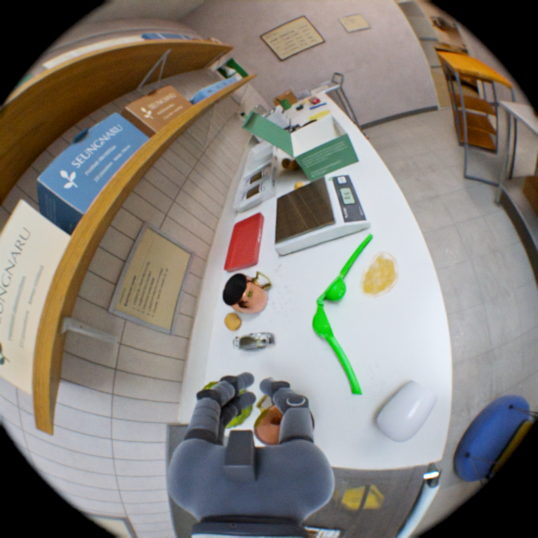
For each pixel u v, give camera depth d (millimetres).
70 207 163
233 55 1233
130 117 260
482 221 733
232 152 949
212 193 754
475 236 759
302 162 559
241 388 194
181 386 447
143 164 250
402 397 184
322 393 309
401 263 331
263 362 421
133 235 445
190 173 669
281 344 417
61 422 126
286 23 820
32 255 106
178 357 473
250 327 494
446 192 1003
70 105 164
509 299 456
